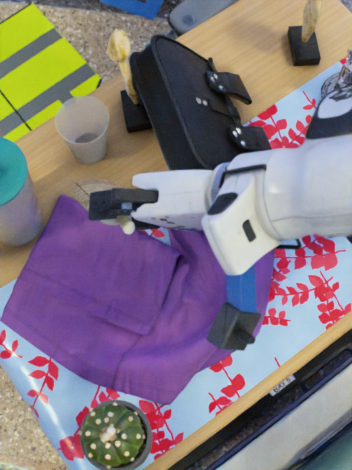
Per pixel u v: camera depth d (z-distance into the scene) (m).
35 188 1.088
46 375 0.991
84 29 2.203
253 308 0.728
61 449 0.970
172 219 0.755
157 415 0.979
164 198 0.745
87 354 1.001
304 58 1.137
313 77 1.148
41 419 0.983
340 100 0.701
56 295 1.029
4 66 2.159
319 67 1.154
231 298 0.721
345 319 1.021
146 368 0.973
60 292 1.031
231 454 1.296
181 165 0.961
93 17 2.217
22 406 1.837
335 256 1.050
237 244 0.678
